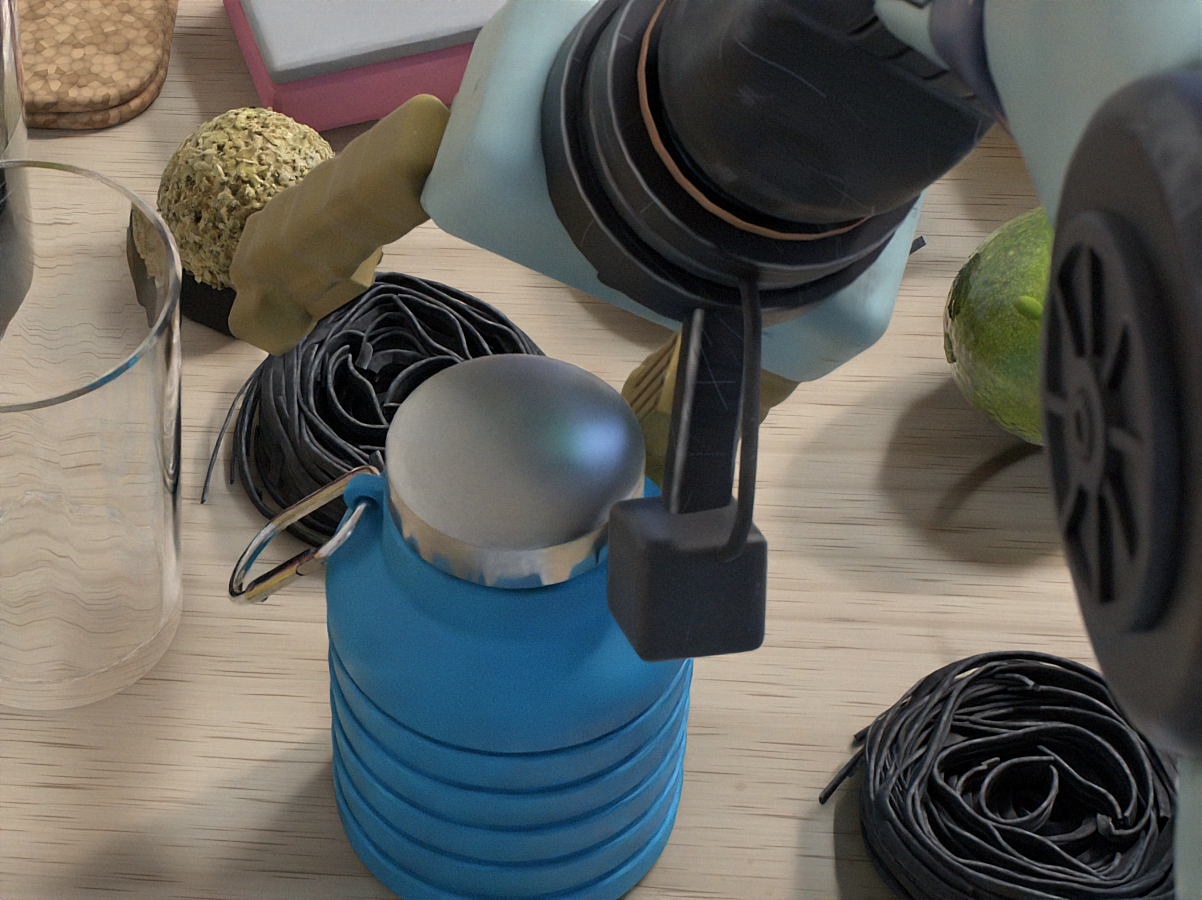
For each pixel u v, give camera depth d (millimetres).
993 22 434
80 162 886
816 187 590
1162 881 703
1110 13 384
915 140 570
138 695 777
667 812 729
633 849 718
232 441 822
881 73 564
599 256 627
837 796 744
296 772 760
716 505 625
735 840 739
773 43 565
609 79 610
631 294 630
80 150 889
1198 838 366
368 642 678
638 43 613
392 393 805
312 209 711
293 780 759
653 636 619
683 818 744
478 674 667
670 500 625
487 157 631
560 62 630
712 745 755
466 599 661
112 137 891
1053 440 379
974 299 771
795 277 615
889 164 576
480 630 666
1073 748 730
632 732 681
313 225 710
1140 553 345
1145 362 339
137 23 903
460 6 869
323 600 790
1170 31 373
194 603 792
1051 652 763
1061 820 726
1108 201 358
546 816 694
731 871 734
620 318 836
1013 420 775
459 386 668
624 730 680
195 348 842
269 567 797
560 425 658
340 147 881
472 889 717
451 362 807
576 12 640
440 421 663
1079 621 767
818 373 660
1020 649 764
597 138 616
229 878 744
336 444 793
